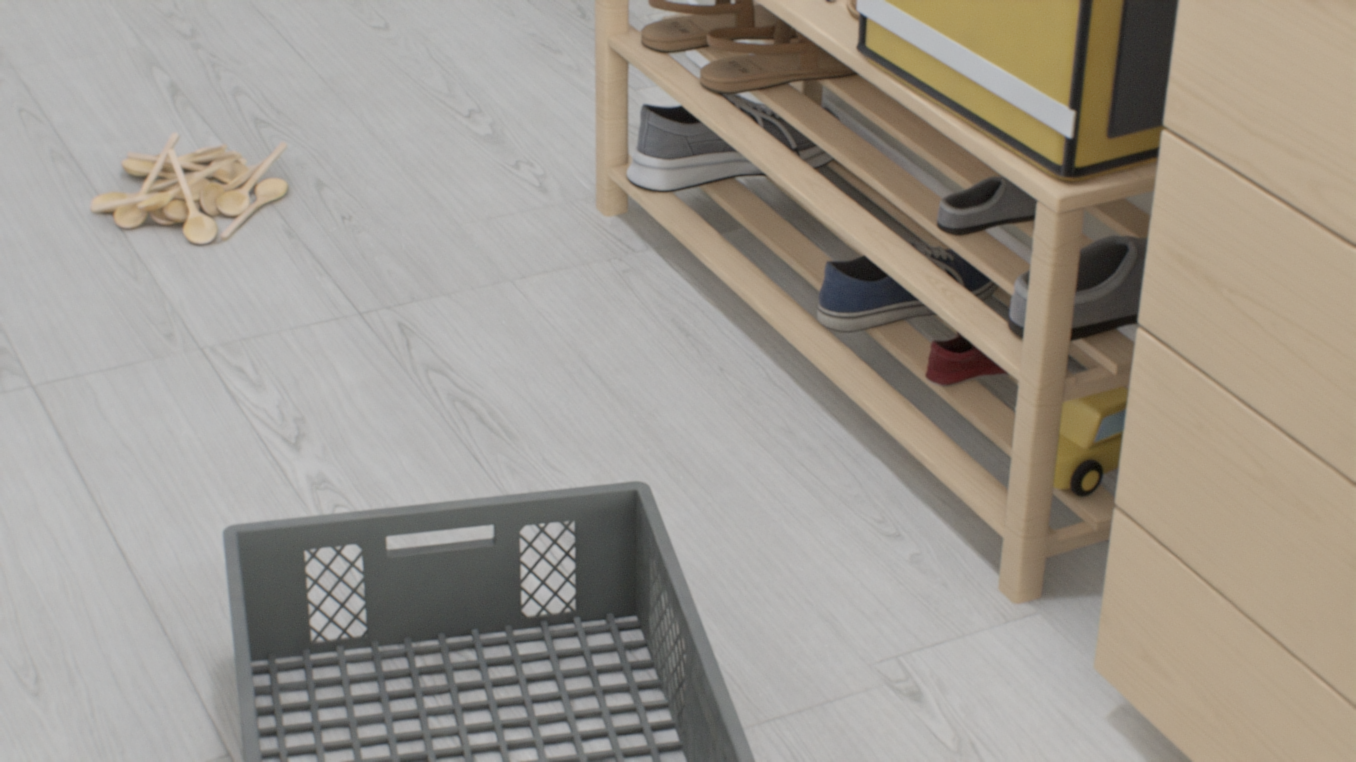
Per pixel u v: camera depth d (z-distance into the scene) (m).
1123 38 2.108
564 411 2.683
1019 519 2.333
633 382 2.740
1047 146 2.172
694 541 2.466
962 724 2.215
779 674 2.276
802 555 2.447
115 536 2.459
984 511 2.397
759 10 3.018
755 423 2.667
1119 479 2.096
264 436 2.629
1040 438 2.283
